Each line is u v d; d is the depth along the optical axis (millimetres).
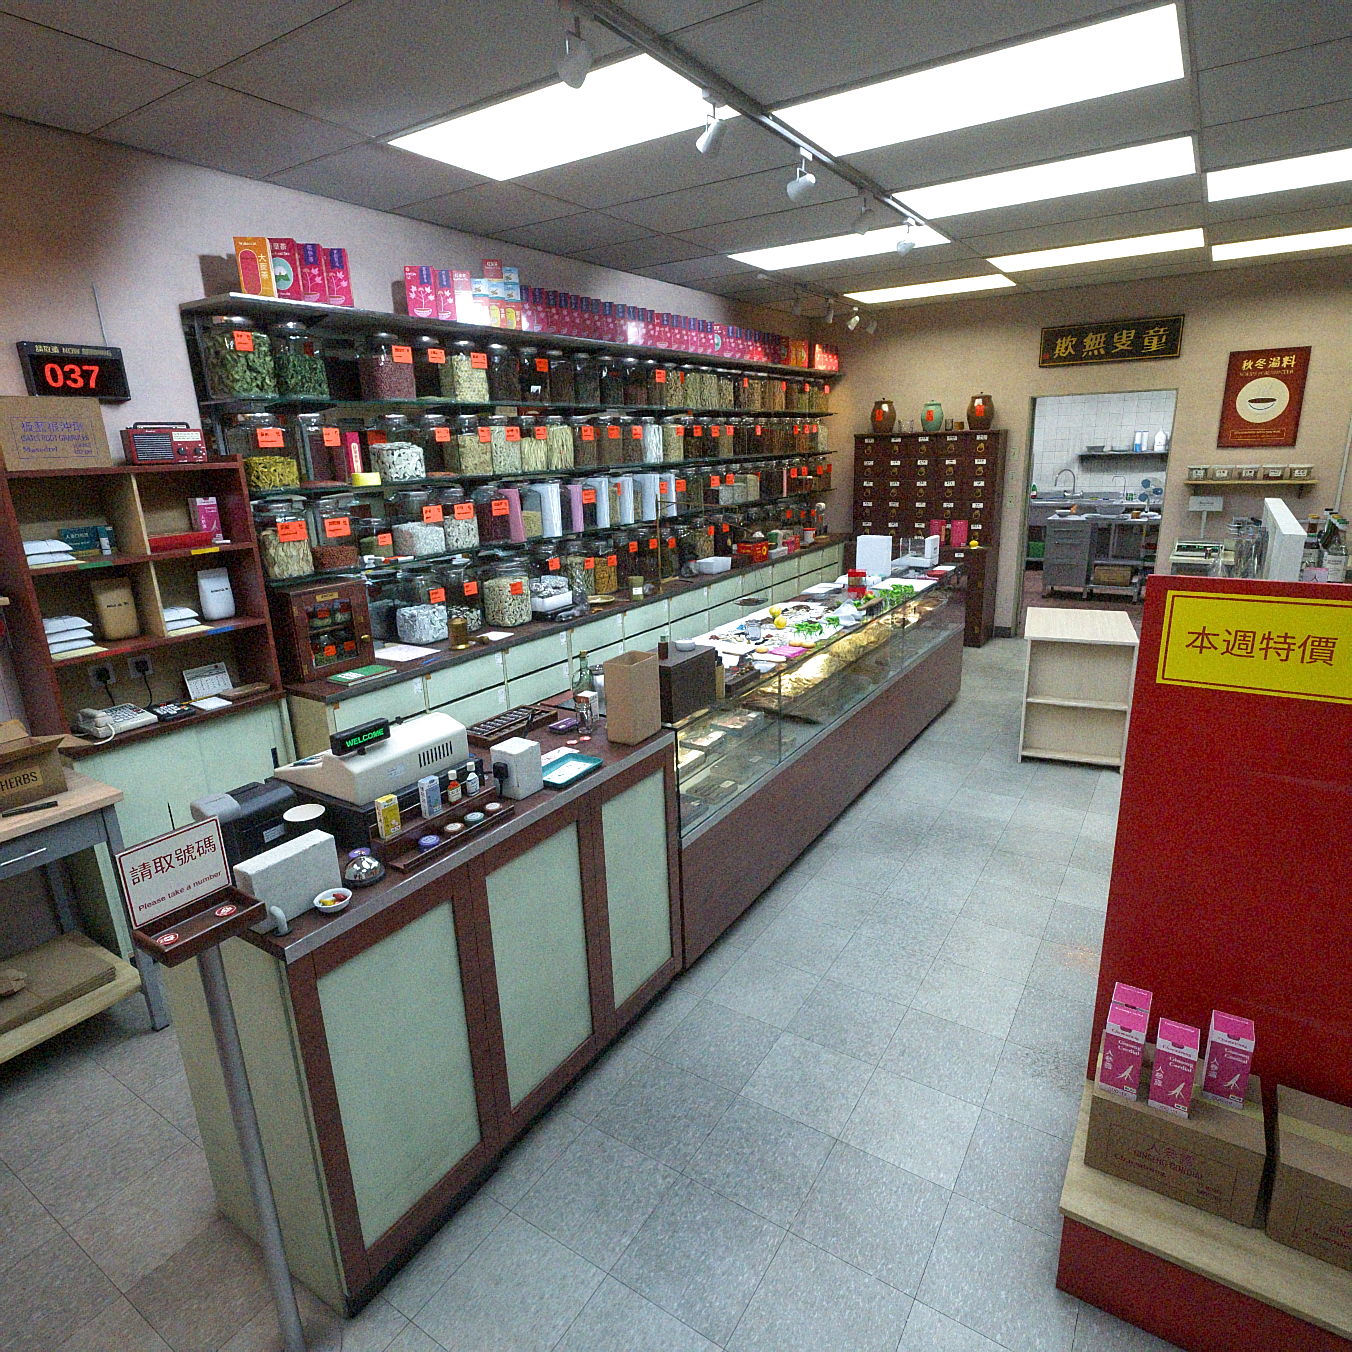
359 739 1827
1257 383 5938
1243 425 6042
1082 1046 2469
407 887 1707
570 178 3377
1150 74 2540
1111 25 2221
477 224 4023
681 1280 1822
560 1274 1844
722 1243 1902
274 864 1528
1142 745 1778
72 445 2639
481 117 2694
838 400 7653
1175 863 1801
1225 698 1671
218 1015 1439
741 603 4422
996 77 2523
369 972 1666
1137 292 6198
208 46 2189
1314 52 2452
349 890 1621
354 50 2238
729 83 2520
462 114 2654
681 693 2594
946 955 2920
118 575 2996
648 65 2363
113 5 1976
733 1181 2060
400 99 2560
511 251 4423
